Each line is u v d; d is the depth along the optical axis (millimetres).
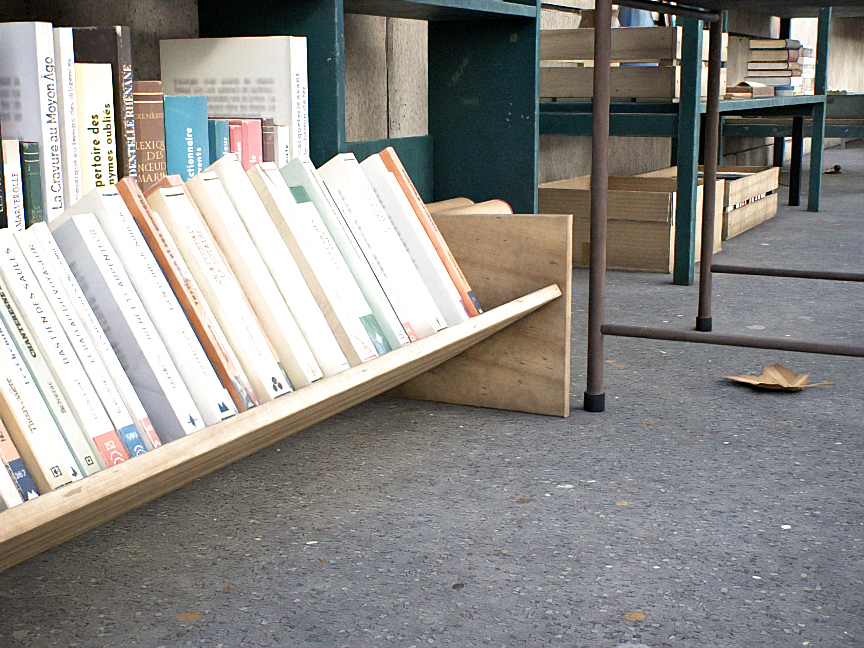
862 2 1506
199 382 838
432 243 1232
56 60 1052
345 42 2015
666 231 2257
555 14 2865
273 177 1016
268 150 1351
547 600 839
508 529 973
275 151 1369
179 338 841
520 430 1250
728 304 1954
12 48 1038
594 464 1138
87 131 1086
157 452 699
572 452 1175
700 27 2058
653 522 987
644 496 1049
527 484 1082
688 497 1046
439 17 1974
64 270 798
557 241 1263
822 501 1034
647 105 2142
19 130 1050
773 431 1242
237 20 1499
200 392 839
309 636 786
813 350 1207
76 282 801
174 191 919
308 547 937
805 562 903
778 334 1720
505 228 1287
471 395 1340
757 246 2641
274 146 1368
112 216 846
